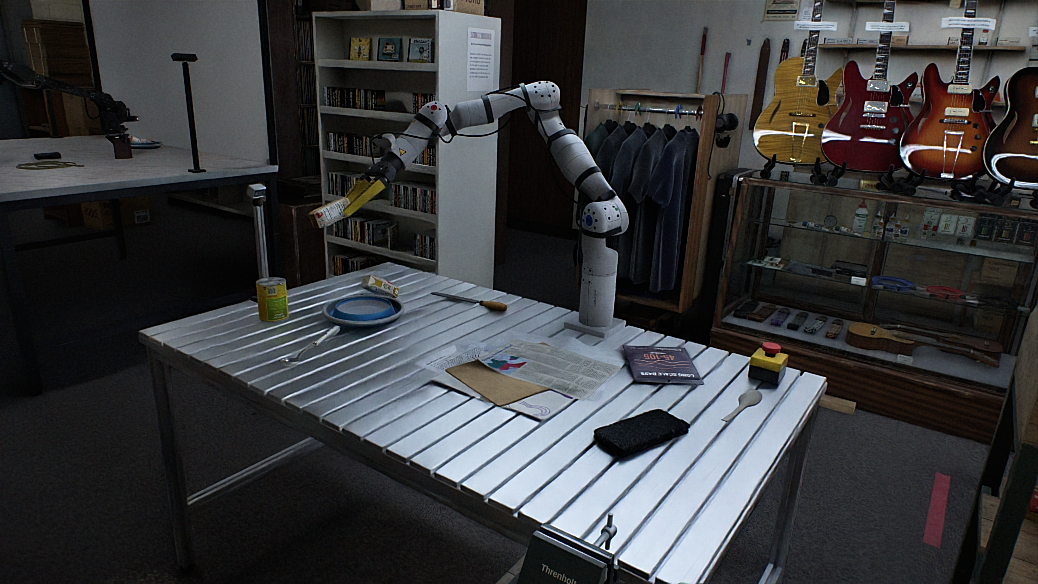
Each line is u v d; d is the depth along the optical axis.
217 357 1.561
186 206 6.599
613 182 3.153
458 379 1.485
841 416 2.968
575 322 1.814
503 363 1.566
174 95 3.993
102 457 2.442
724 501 1.099
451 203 3.104
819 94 3.131
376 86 3.303
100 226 5.530
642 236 3.246
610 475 1.157
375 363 1.554
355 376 1.485
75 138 4.330
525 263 5.126
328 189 3.462
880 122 2.976
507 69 4.633
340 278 2.157
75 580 1.868
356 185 1.791
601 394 1.447
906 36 3.990
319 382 1.450
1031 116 2.680
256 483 2.329
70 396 2.865
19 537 2.024
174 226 5.803
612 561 0.641
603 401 1.418
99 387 2.952
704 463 1.205
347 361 1.558
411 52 3.101
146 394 2.908
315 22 3.202
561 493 1.102
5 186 2.721
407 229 3.417
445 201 3.066
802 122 3.148
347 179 3.368
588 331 1.775
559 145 1.811
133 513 2.150
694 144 3.236
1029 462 1.287
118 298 4.037
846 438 2.785
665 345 1.727
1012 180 2.649
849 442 2.755
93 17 4.328
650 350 1.636
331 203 1.696
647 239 3.266
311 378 1.467
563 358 1.601
